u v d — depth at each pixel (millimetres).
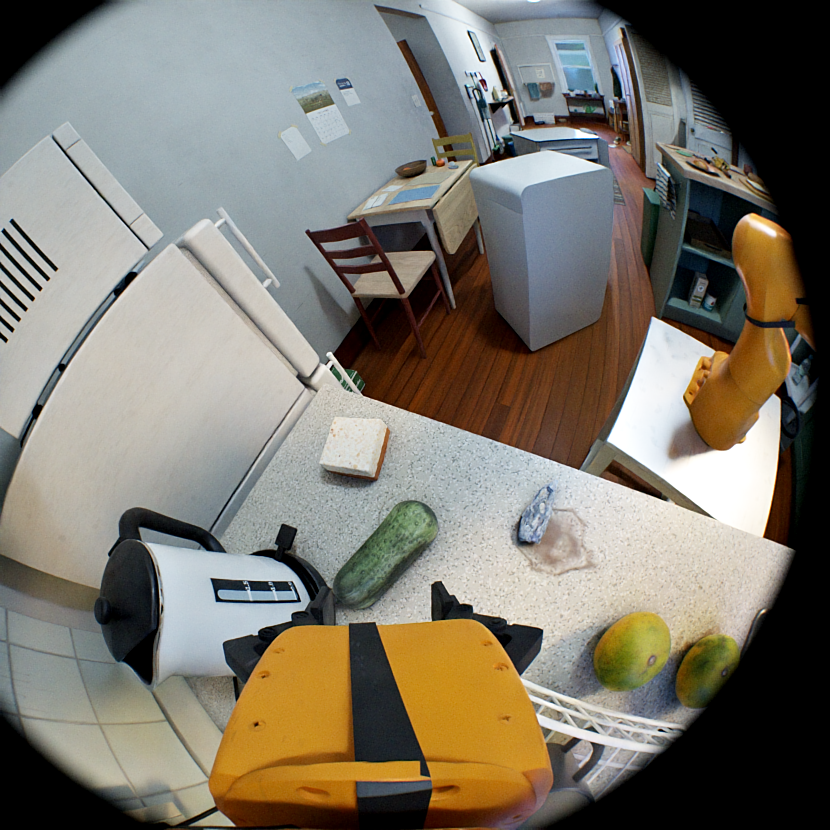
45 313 223
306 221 1324
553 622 187
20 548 194
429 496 326
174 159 757
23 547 198
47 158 140
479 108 2192
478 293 1727
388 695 51
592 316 1174
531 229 813
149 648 175
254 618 208
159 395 343
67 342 257
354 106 1224
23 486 205
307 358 525
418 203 1206
